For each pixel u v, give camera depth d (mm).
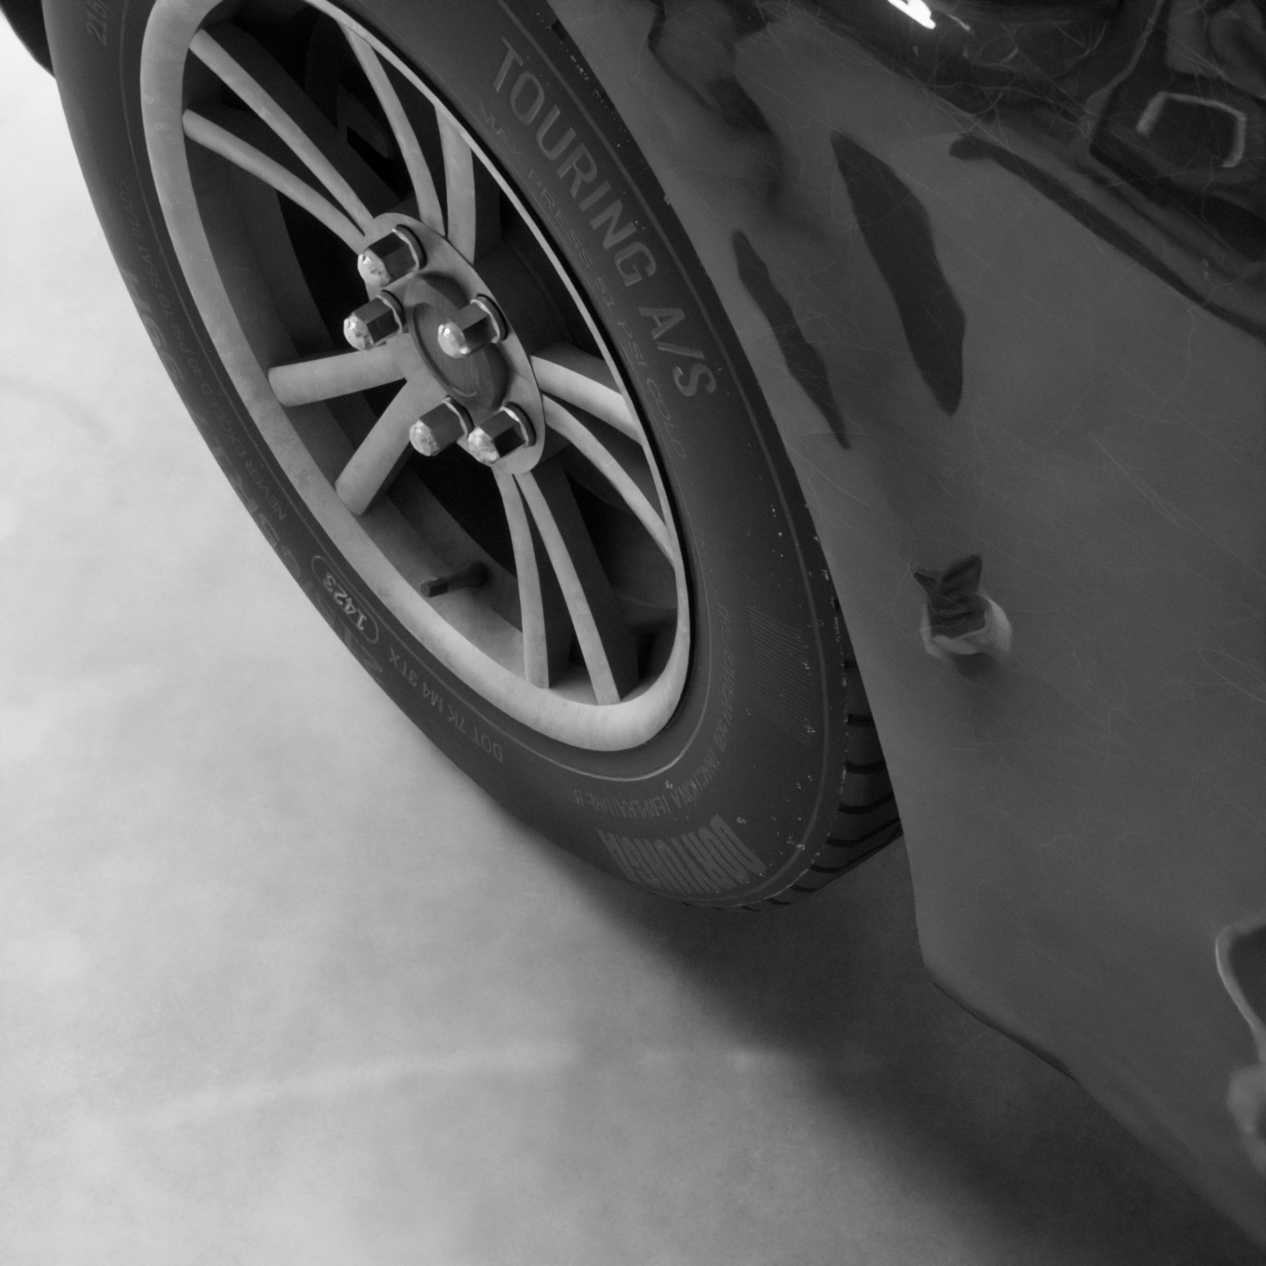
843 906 1626
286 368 1585
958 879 1141
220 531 1804
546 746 1527
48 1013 1577
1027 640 988
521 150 1155
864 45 882
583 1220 1499
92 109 1531
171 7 1387
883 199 917
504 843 1652
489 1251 1488
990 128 851
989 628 1000
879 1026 1576
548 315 1364
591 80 1102
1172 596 908
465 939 1610
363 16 1225
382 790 1676
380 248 1388
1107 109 812
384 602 1608
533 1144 1528
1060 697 993
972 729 1041
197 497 1822
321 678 1729
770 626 1211
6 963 1598
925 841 1141
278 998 1585
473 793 1675
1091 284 854
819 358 988
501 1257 1485
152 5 1409
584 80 1103
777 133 939
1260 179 782
